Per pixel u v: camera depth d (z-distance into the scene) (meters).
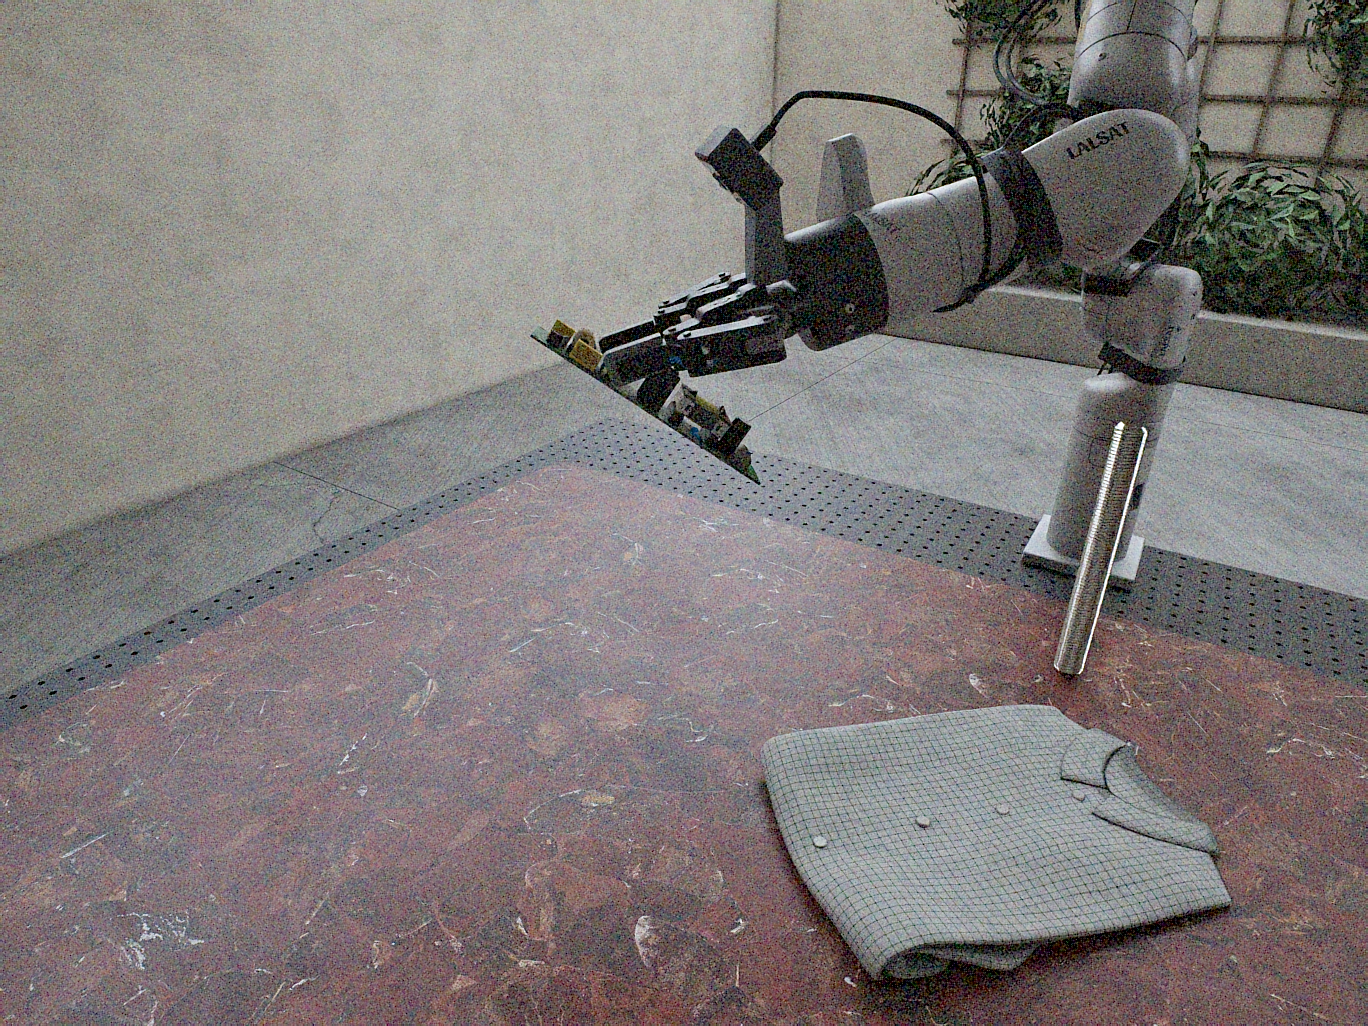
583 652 0.792
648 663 0.777
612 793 0.627
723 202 5.751
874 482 1.169
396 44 3.349
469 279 4.015
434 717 0.704
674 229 5.344
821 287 0.471
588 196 4.576
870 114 5.614
